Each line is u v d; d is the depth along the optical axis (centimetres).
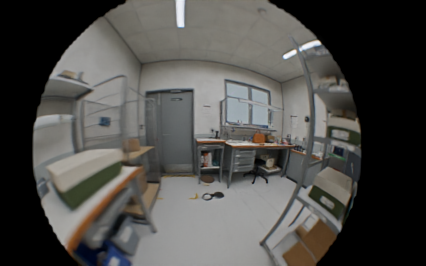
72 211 11.5
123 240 42.5
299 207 84.0
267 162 206.3
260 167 217.4
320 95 21.4
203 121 207.7
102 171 34.4
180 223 97.4
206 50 133.9
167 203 132.2
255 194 144.7
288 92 179.0
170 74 173.5
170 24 62.2
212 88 191.0
